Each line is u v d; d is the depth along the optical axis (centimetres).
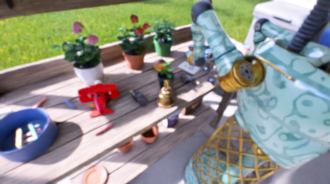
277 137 42.8
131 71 85.0
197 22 46.2
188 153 141.3
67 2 62.8
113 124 60.4
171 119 124.2
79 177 98.0
